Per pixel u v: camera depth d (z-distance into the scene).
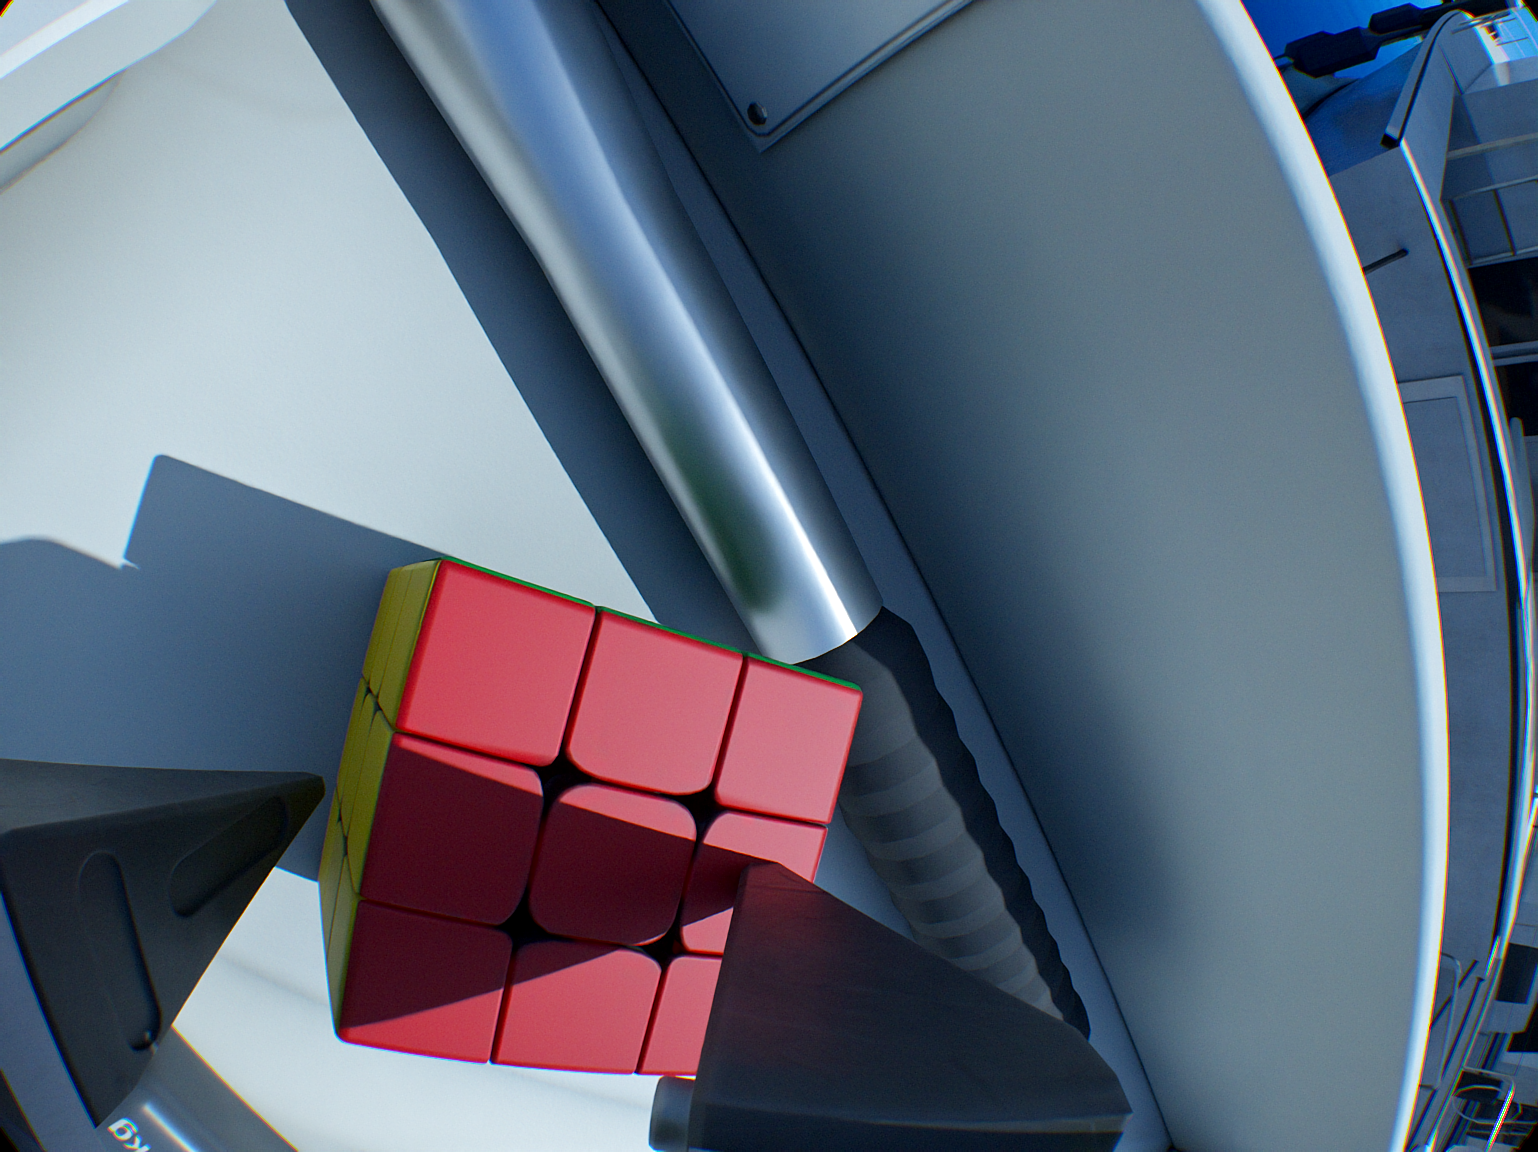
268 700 0.116
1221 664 0.128
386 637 0.101
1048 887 0.208
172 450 0.108
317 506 0.122
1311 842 0.129
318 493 0.122
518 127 0.112
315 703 0.121
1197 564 0.121
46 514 0.096
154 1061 0.084
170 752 0.107
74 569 0.099
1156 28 0.076
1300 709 0.118
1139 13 0.076
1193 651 0.132
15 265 0.089
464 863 0.080
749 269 0.164
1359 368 0.083
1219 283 0.092
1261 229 0.083
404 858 0.076
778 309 0.167
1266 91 0.073
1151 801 0.162
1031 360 0.125
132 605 0.104
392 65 0.124
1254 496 0.106
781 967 0.061
